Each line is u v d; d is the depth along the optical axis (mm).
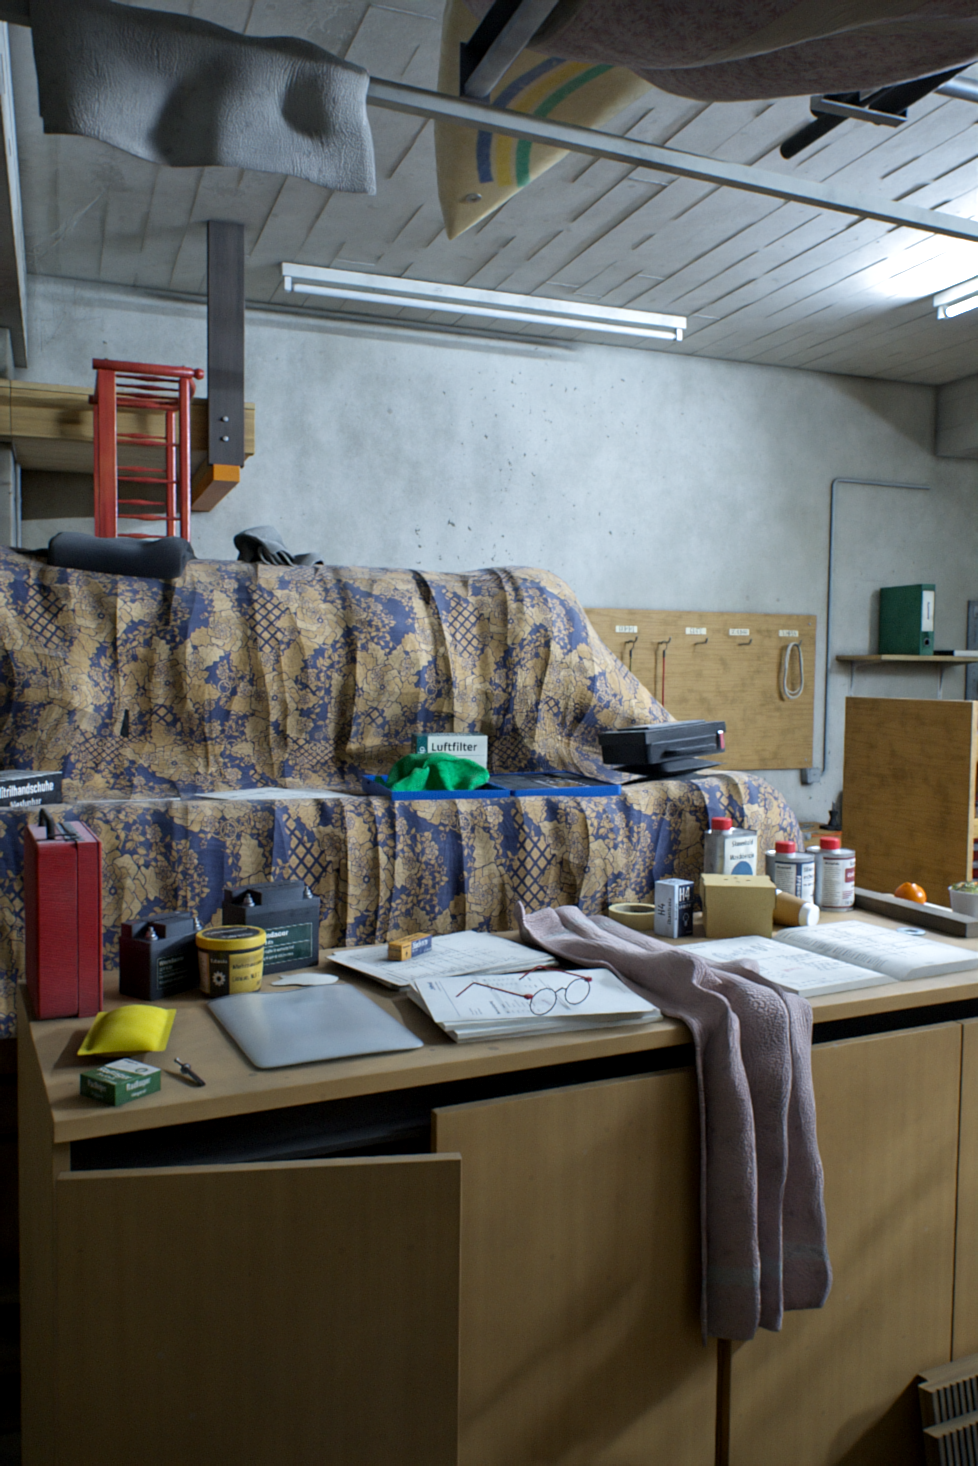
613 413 4855
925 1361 1797
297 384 4378
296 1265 1256
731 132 2903
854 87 1322
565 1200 1492
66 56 1612
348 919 2246
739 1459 1643
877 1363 1752
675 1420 1589
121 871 2095
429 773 2472
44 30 1603
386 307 4355
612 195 3301
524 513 4736
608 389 4841
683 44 1179
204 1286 1243
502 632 2829
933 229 2337
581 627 2940
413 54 2552
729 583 5101
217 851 2159
